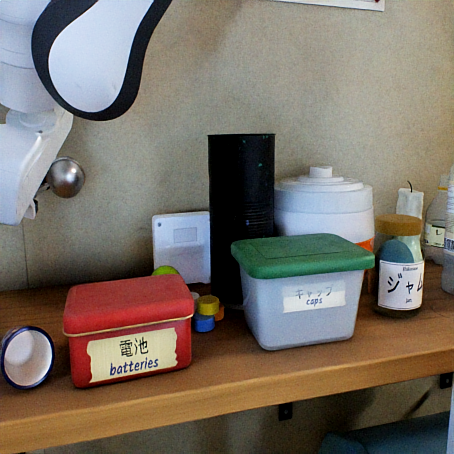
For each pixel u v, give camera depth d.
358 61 0.776
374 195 0.831
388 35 0.783
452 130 0.852
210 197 0.598
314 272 0.459
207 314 0.541
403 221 0.553
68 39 0.353
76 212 0.693
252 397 0.434
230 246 0.580
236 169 0.559
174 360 0.442
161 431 0.797
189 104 0.711
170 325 0.435
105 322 0.410
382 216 0.585
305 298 0.474
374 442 0.695
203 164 0.733
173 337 0.437
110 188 0.700
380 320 0.560
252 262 0.458
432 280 0.701
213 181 0.583
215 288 0.610
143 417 0.407
